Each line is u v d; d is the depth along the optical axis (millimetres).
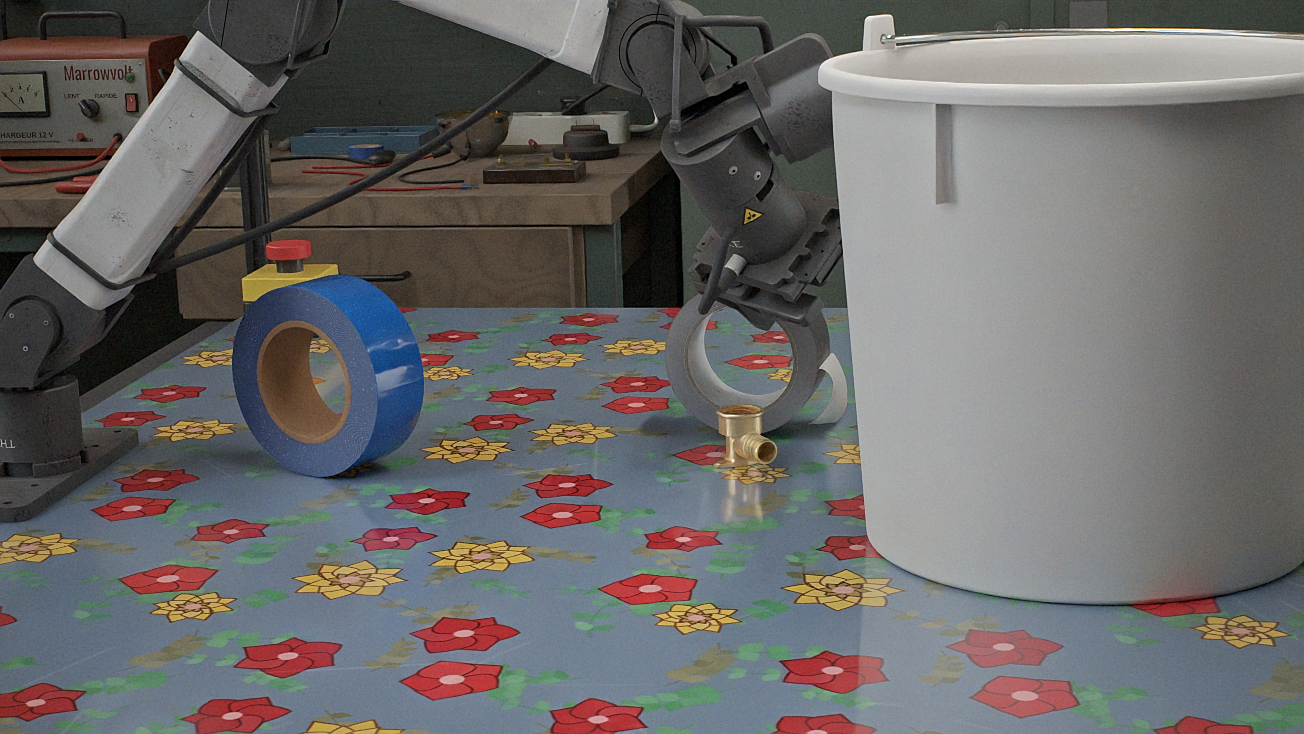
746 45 2703
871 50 1346
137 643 1185
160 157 1429
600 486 1453
